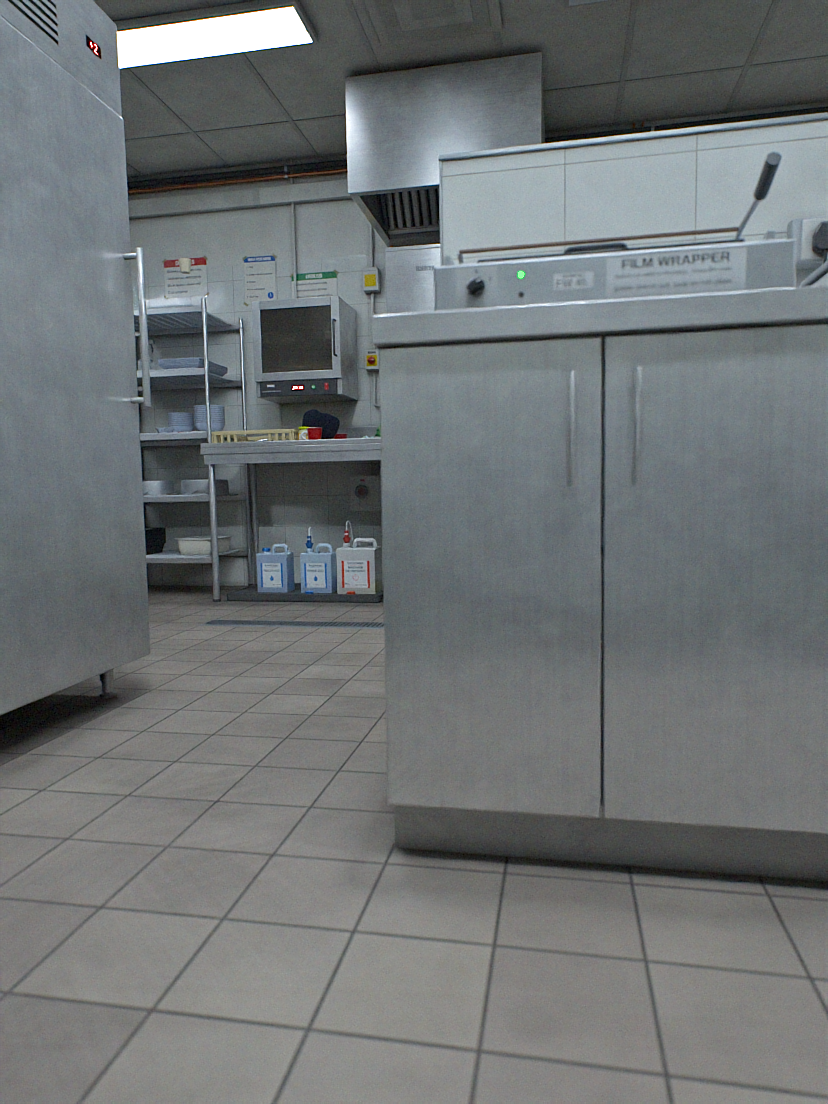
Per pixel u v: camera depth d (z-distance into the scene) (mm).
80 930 1110
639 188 1814
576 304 1130
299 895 1193
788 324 1106
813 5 3374
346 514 4955
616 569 1172
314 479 4976
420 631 1241
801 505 1113
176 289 5043
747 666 1147
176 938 1085
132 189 5044
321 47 3607
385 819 1460
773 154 1360
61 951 1061
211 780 1675
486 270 1209
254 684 2503
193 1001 951
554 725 1212
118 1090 813
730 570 1140
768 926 1089
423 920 1117
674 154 1793
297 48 3611
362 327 4827
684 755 1177
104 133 2176
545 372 1167
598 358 1150
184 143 4565
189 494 4747
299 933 1091
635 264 1165
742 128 1761
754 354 1108
